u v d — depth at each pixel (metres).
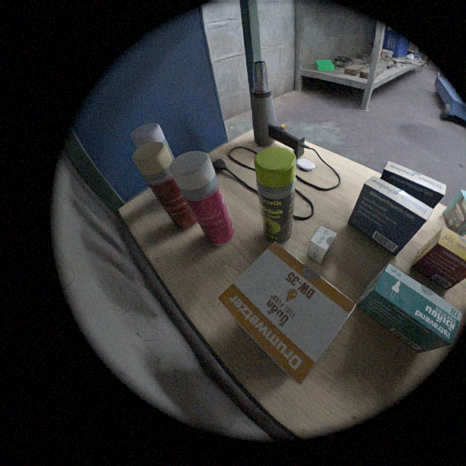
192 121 0.643
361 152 0.978
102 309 0.169
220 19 0.874
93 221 0.343
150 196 0.544
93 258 0.234
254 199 0.515
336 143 1.039
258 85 0.536
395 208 0.331
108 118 0.450
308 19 1.266
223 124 0.746
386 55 1.867
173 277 0.387
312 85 1.678
